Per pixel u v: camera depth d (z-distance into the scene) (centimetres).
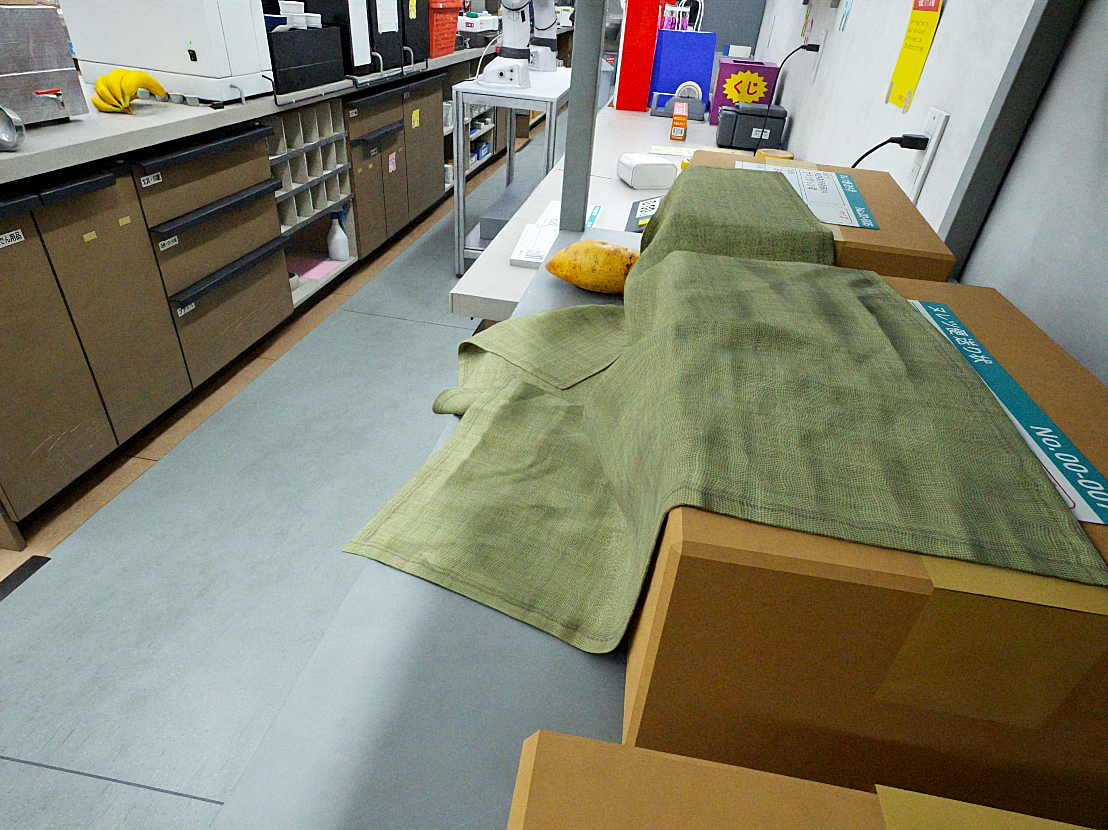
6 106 140.8
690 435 22.9
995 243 69.8
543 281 66.3
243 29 191.6
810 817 12.7
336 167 258.8
